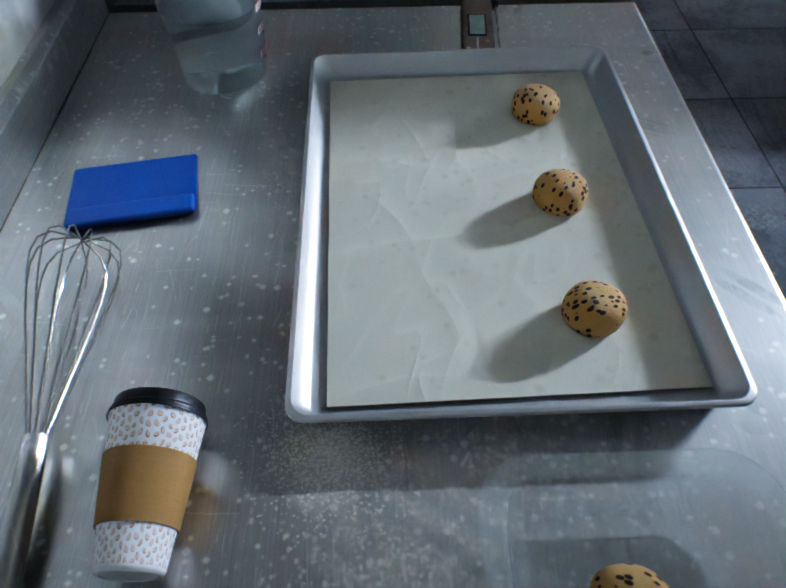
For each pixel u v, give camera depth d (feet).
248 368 1.620
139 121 2.257
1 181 1.942
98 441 1.500
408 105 2.277
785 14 8.375
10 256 1.867
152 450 1.285
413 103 2.284
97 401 1.566
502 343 1.643
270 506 1.400
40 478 1.382
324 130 2.205
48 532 1.371
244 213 1.965
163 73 2.441
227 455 1.475
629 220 1.910
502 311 1.706
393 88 2.342
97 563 1.201
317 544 1.349
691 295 1.706
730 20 8.299
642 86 2.350
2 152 1.950
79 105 2.320
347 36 2.588
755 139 6.809
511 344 1.641
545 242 1.859
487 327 1.675
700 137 2.165
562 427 1.509
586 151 2.109
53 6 2.369
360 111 2.258
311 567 1.320
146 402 1.321
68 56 2.369
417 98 2.302
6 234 1.922
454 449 1.478
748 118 7.027
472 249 1.846
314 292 1.759
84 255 1.784
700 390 1.560
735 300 1.734
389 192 1.998
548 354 1.621
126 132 2.219
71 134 2.216
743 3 8.563
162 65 2.474
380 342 1.650
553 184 1.878
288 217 1.952
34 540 1.360
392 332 1.669
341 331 1.673
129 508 1.229
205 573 1.315
